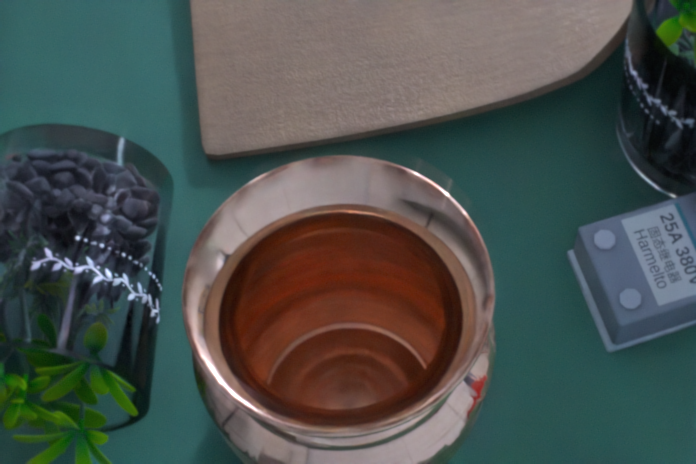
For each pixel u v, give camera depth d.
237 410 0.503
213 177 0.622
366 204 0.510
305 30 0.647
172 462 0.567
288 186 0.506
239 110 0.630
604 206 0.609
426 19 0.646
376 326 0.587
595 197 0.611
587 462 0.560
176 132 0.632
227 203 0.500
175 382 0.581
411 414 0.464
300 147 0.624
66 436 0.543
